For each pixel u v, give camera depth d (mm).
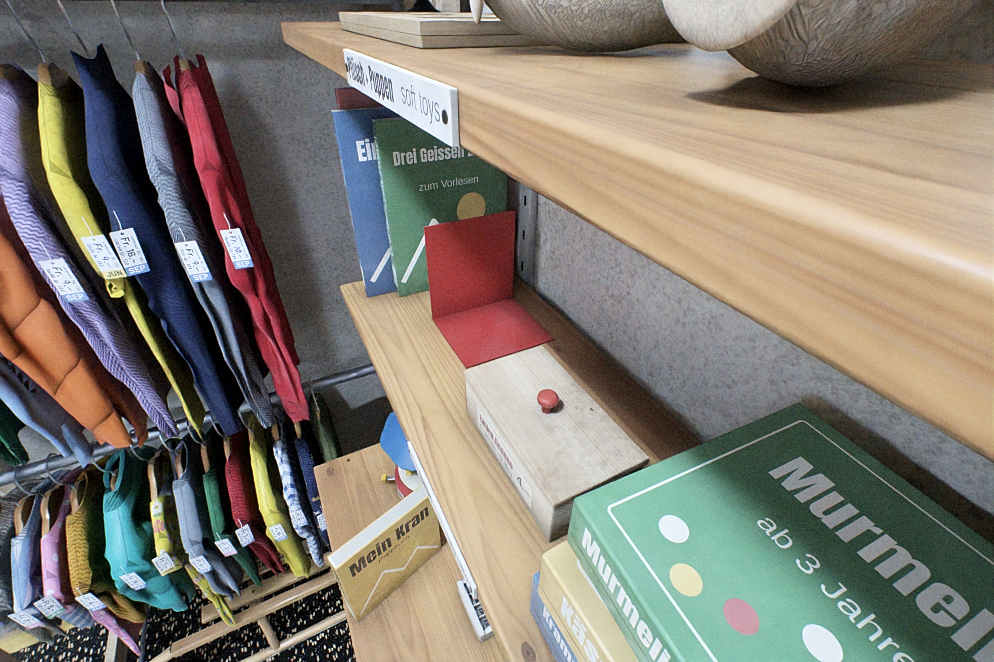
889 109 110
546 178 107
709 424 443
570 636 244
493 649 601
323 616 1334
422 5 435
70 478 925
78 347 609
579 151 94
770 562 205
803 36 98
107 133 531
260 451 972
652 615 187
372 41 269
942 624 185
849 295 55
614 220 90
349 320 1225
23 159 503
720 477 242
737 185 65
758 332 368
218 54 814
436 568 686
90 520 861
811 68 110
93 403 639
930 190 61
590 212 96
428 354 535
